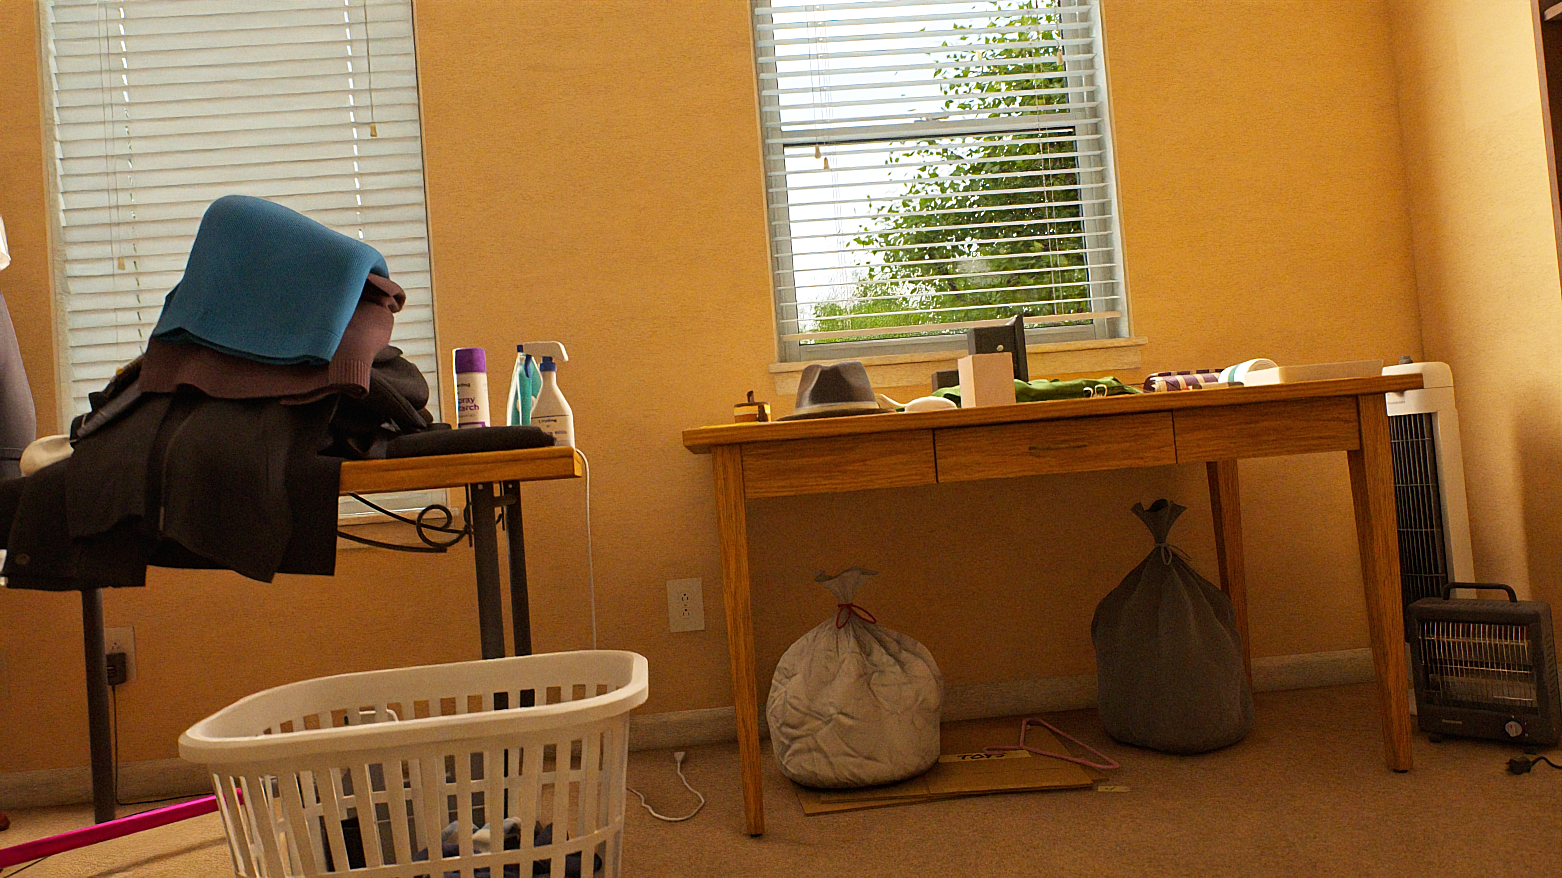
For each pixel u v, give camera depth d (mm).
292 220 1792
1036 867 1612
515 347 2535
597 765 1303
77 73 2536
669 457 2544
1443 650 2139
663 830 1918
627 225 2560
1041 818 1824
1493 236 2389
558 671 1633
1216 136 2646
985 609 2570
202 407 1574
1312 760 2022
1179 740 2085
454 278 2534
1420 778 1873
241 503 1490
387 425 1874
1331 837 1637
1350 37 2674
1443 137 2524
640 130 2571
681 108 2578
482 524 1669
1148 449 1898
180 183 2552
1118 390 2134
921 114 2644
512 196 2548
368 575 2497
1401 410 2305
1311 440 1917
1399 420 2315
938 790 1978
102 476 1464
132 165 2534
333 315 1649
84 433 1527
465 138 2548
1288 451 1914
